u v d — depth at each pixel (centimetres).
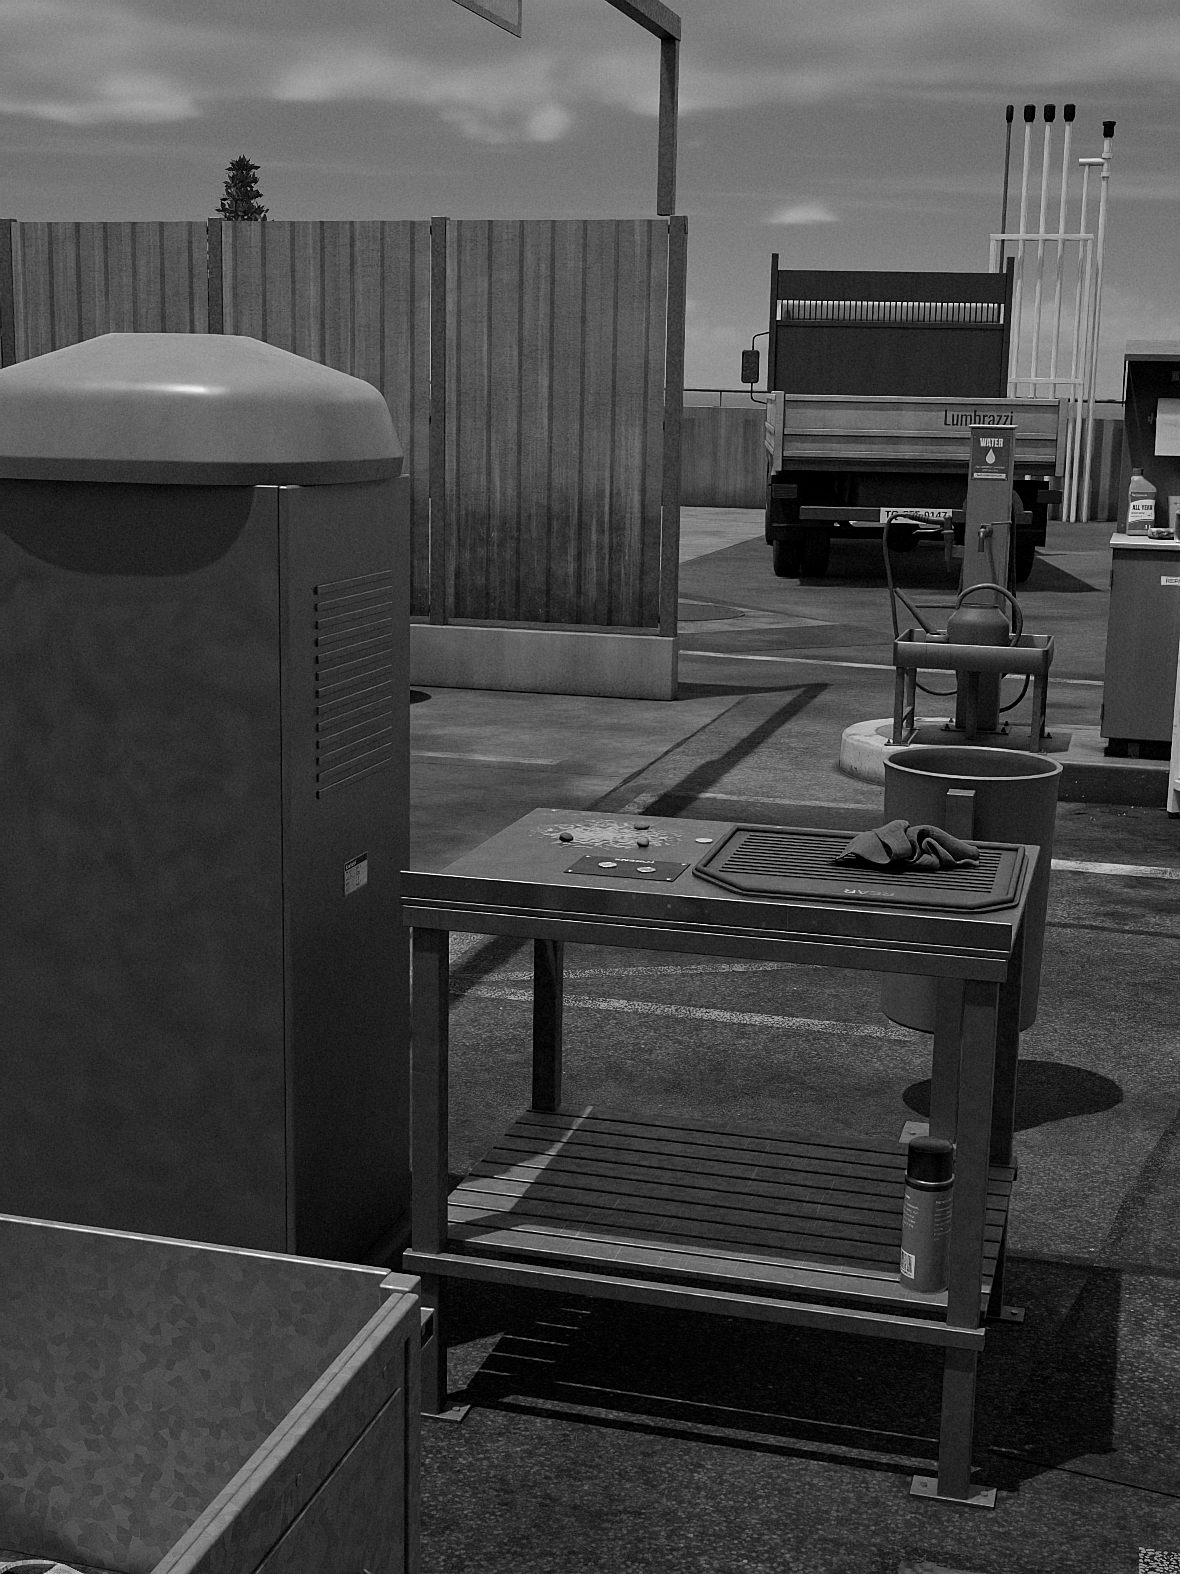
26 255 991.5
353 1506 166.5
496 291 930.5
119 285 981.0
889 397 1467.6
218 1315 184.7
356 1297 180.4
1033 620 1309.4
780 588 1490.1
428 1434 280.7
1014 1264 339.1
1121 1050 451.2
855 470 1480.6
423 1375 284.3
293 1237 287.2
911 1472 273.2
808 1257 278.8
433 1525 258.4
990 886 279.1
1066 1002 486.2
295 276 955.7
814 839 306.5
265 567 269.7
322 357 958.6
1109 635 722.7
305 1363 183.1
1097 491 2364.4
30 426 272.6
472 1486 267.7
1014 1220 357.2
